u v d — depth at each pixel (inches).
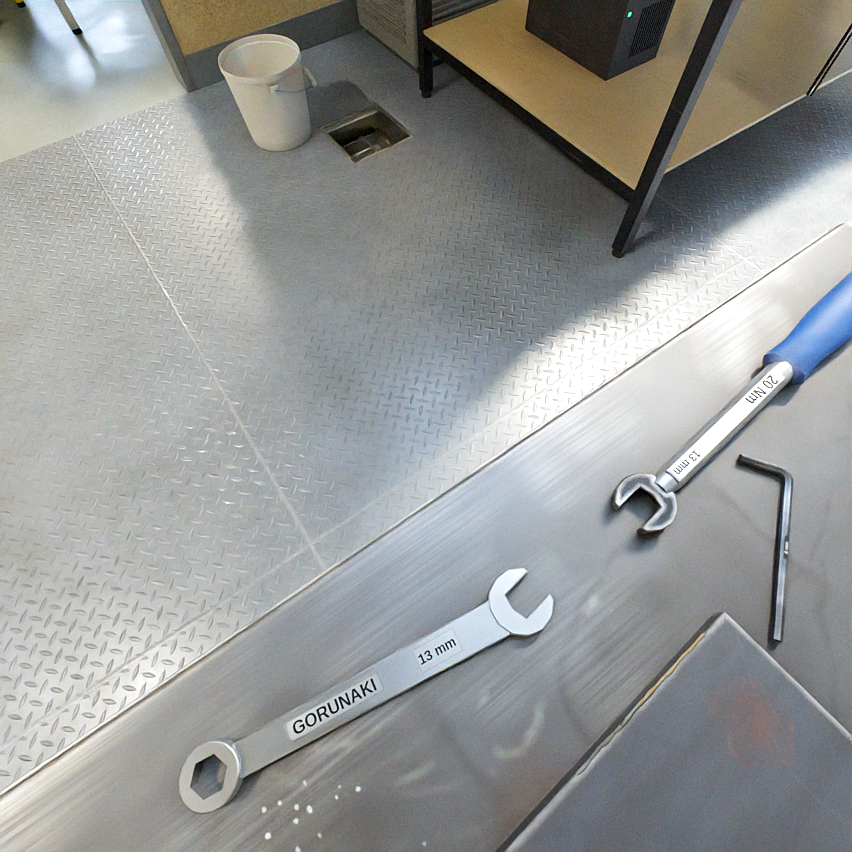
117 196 65.05
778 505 9.71
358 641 8.73
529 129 69.80
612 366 51.08
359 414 49.09
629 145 53.48
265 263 58.87
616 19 54.01
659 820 7.12
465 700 8.28
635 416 10.68
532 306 54.97
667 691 7.87
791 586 9.01
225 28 72.55
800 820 7.09
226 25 72.35
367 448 47.35
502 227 60.83
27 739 36.88
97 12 88.23
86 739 8.15
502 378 50.68
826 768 7.37
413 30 70.91
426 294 56.10
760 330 11.67
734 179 64.01
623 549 9.38
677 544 9.40
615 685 8.33
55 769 7.95
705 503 9.76
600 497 9.86
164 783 7.84
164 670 38.83
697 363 11.28
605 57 57.49
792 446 10.28
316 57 79.74
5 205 64.70
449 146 68.41
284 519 44.28
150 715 8.27
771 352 10.83
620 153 52.88
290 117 64.93
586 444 10.40
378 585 9.17
